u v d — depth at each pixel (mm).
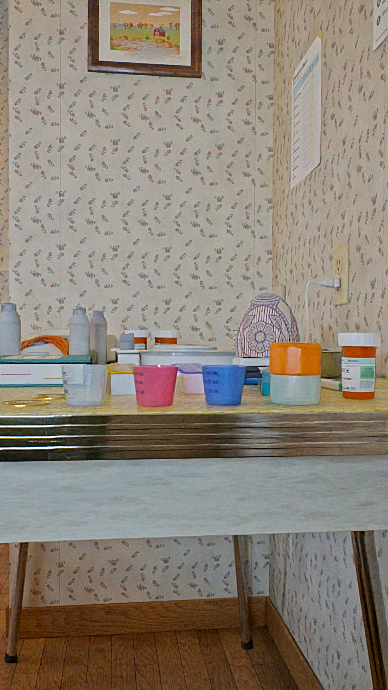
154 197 1663
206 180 1680
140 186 1658
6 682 1435
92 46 1618
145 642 1624
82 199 1640
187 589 1698
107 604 1663
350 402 607
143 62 1645
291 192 1522
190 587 1699
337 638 1201
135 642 1624
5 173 2918
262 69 1692
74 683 1432
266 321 851
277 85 1656
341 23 1191
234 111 1685
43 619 1641
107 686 1421
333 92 1233
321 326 1299
